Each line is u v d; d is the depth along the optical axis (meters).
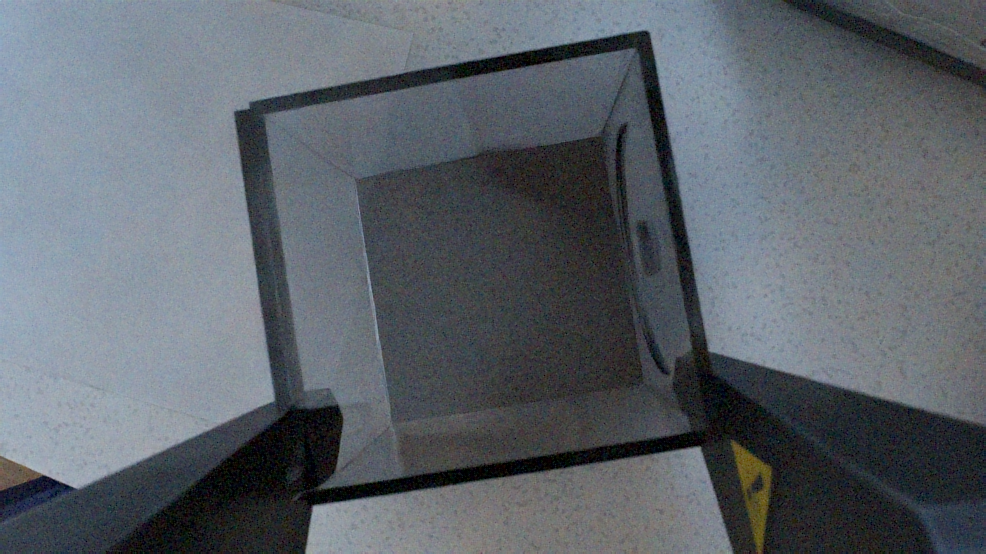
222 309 0.211
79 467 0.211
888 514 0.069
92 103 0.217
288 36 0.214
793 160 0.203
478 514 0.203
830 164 0.203
